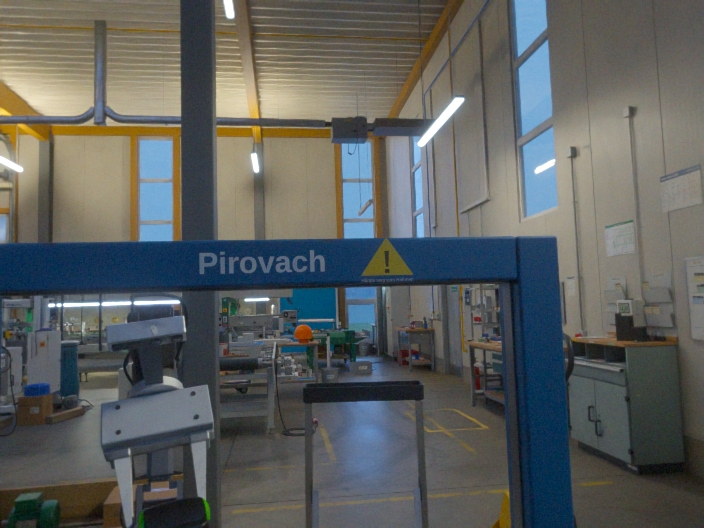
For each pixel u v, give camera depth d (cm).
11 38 1001.5
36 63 1107.7
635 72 470.1
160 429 66.3
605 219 517.4
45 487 324.9
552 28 608.5
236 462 482.9
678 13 418.7
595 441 461.8
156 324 65.1
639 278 467.3
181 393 70.7
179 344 77.8
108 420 66.3
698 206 402.8
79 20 962.5
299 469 456.5
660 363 423.7
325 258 85.9
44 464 495.2
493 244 89.6
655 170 447.7
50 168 1425.0
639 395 419.4
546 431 88.3
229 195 1483.0
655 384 421.8
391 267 87.1
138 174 1456.4
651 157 452.2
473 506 362.5
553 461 88.0
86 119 950.6
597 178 529.0
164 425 66.8
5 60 1077.3
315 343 859.9
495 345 626.2
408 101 1273.3
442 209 1028.1
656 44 443.5
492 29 775.6
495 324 729.1
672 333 432.2
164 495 302.9
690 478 404.7
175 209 1447.7
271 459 489.1
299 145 1519.0
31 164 1423.2
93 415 724.4
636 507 352.3
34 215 1414.1
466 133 890.1
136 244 82.3
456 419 632.1
